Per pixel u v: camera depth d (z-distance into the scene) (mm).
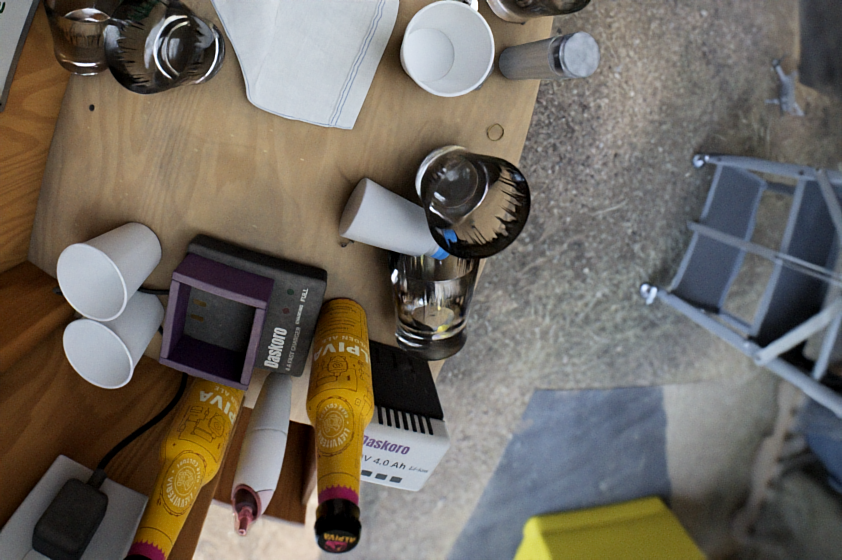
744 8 1378
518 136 366
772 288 622
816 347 946
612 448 863
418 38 375
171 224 323
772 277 641
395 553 719
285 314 280
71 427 163
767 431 834
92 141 335
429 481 834
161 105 351
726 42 1330
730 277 946
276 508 274
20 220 284
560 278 1075
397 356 286
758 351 539
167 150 341
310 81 366
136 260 261
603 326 1025
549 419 914
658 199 1154
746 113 1254
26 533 78
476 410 930
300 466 353
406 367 272
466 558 711
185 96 356
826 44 1376
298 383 287
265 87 361
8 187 266
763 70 1309
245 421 414
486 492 815
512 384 962
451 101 371
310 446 379
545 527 714
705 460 814
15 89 269
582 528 690
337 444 143
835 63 1353
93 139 336
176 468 142
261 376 286
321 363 217
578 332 1020
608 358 987
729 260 966
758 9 1385
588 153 1191
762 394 890
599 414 914
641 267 1085
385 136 360
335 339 245
